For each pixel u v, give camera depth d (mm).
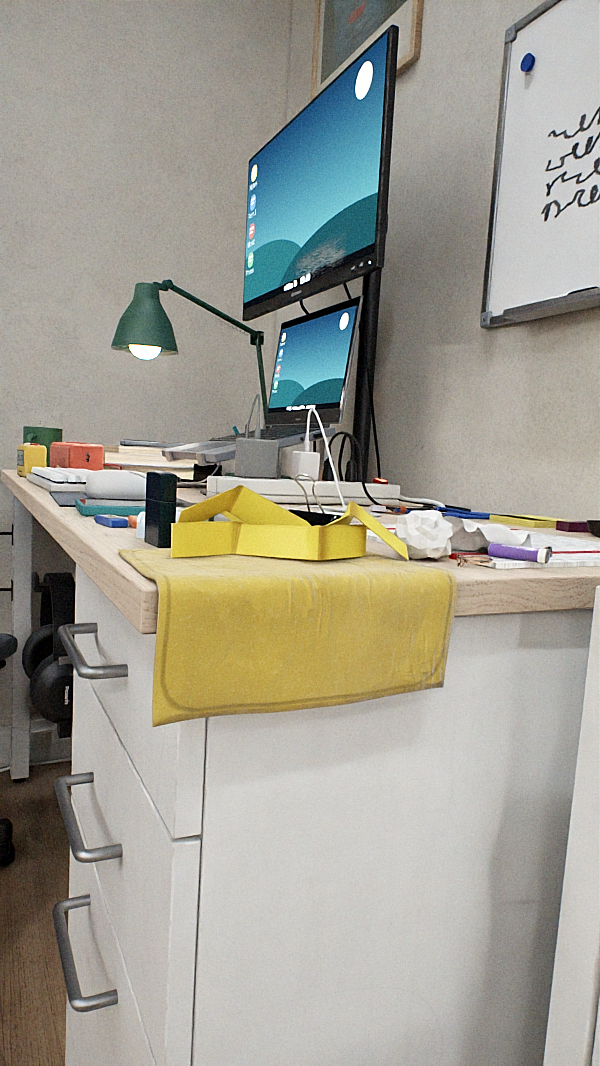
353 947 471
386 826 469
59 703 792
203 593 370
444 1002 515
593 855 427
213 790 410
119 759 541
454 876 502
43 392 1682
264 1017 447
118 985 543
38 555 1727
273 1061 455
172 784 407
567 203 976
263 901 435
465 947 517
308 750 435
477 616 480
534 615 503
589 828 430
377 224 1005
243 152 1814
